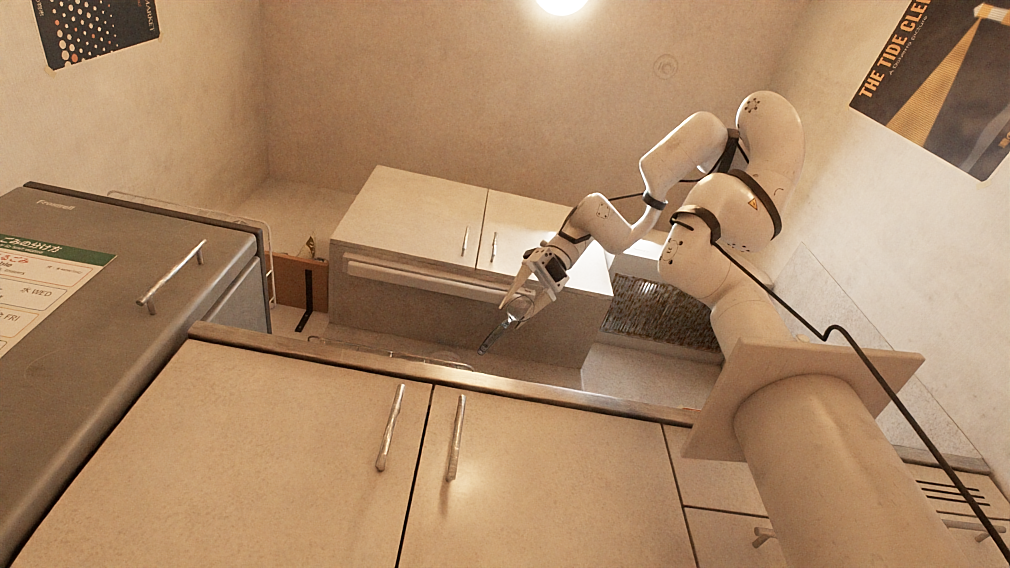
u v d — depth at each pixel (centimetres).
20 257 77.3
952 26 119.1
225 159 187.3
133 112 132.6
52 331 68.0
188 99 156.1
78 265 78.9
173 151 154.0
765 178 78.4
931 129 120.2
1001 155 101.7
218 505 57.0
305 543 56.0
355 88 205.9
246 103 194.4
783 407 53.0
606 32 190.2
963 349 102.2
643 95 204.0
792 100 181.2
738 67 196.0
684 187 228.1
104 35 116.7
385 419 72.0
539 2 180.7
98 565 49.3
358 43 195.2
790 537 46.1
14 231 81.8
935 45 123.3
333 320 163.9
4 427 55.9
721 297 77.2
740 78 198.5
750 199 76.2
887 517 41.2
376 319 162.9
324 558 55.2
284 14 189.5
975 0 113.6
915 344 113.5
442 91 205.7
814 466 47.0
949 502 83.4
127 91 128.6
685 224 76.6
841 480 44.8
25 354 64.1
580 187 230.0
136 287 78.4
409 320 162.7
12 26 92.3
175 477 58.3
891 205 128.2
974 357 99.6
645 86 201.8
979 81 109.6
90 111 117.6
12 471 52.4
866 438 47.8
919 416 108.3
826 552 42.1
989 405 94.7
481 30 191.2
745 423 56.6
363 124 215.1
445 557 58.3
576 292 153.7
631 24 188.1
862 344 128.0
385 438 64.6
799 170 78.7
